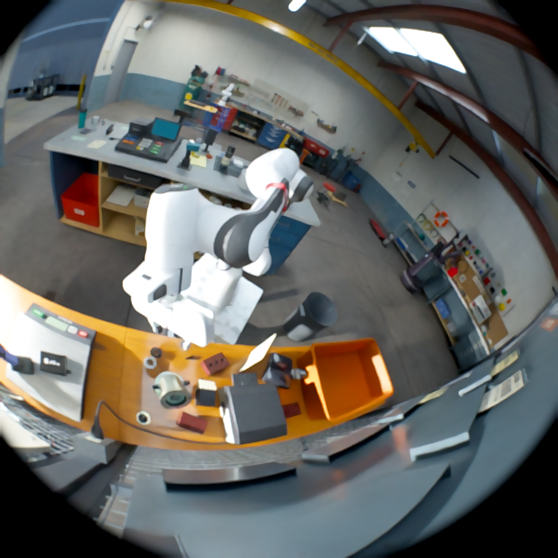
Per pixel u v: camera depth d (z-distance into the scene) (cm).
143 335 54.4
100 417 28.2
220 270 83.4
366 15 177.3
